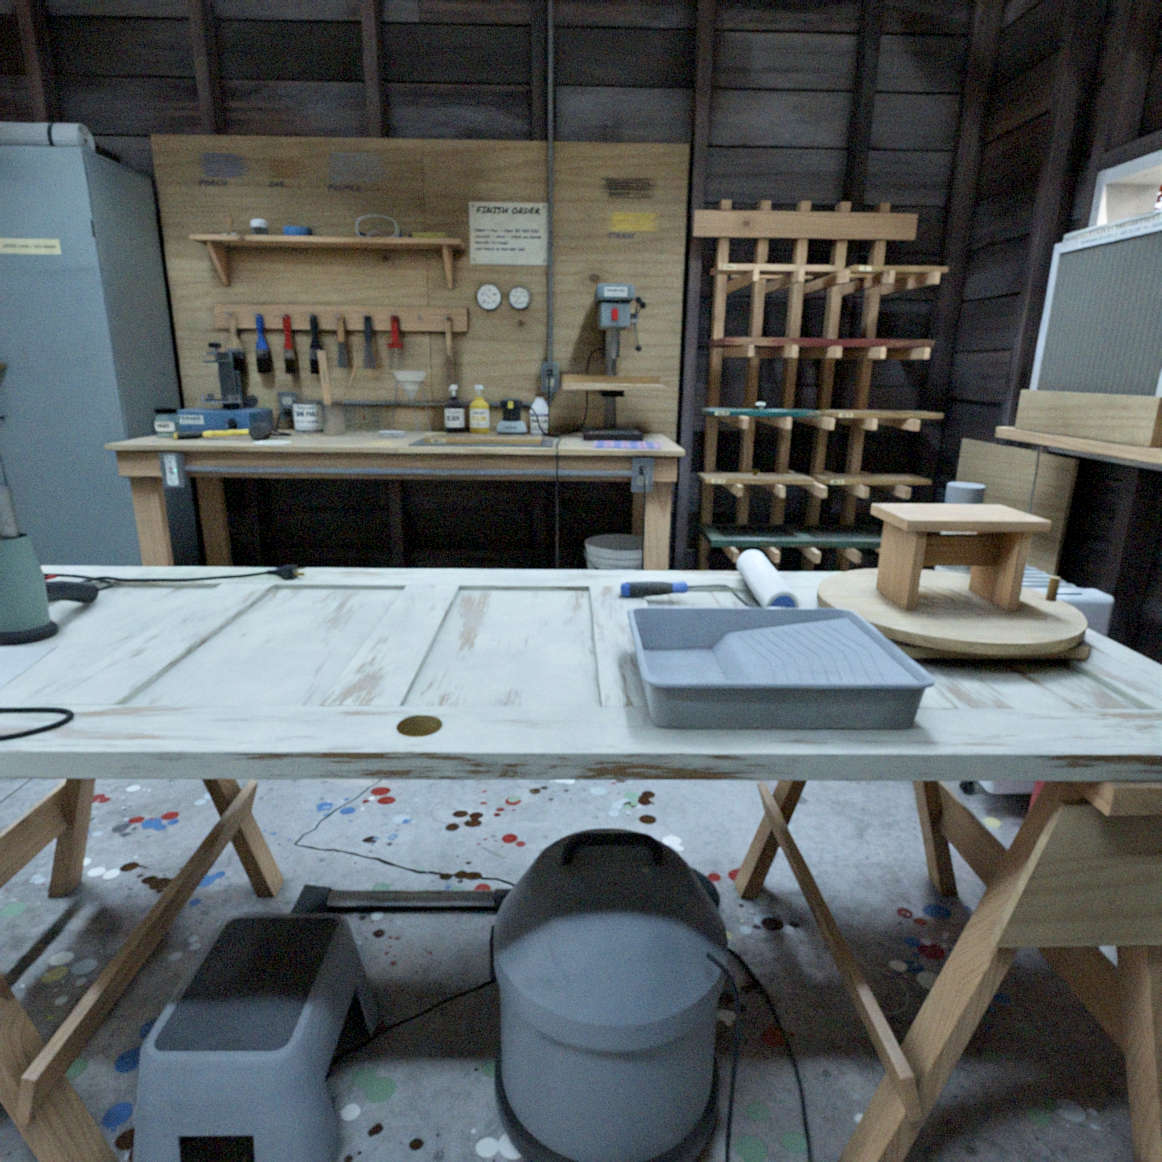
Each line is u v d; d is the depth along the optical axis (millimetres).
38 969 1447
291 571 1440
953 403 3066
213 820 1924
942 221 2966
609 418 2935
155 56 2768
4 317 2511
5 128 2437
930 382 3090
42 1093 988
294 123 2835
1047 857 882
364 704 926
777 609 1106
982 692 1010
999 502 2558
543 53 2702
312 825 1909
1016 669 1089
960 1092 1224
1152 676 1043
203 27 2662
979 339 2877
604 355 2905
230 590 1379
